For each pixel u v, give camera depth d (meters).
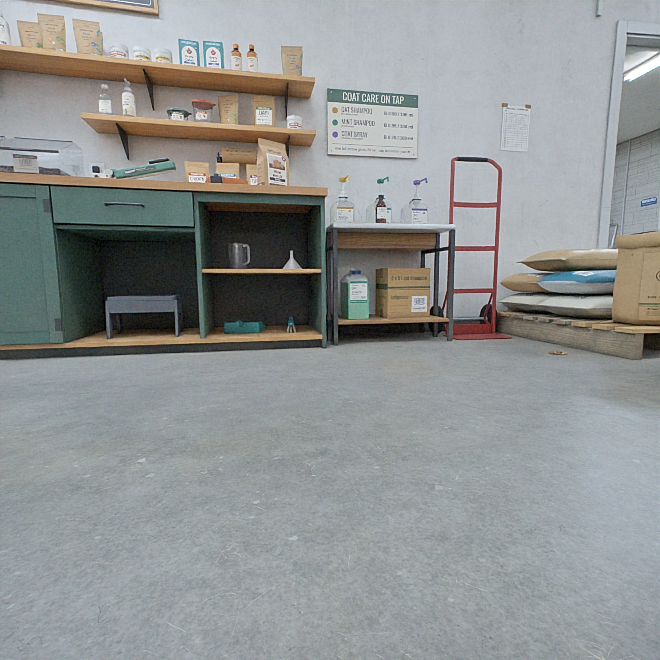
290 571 0.554
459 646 0.444
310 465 0.865
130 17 2.515
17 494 0.769
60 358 2.109
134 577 0.549
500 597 0.510
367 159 2.866
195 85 2.570
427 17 2.835
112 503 0.729
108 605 0.504
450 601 0.503
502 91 2.990
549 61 3.029
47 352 2.135
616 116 3.159
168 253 2.681
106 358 2.097
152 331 2.571
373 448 0.950
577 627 0.470
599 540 0.621
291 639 0.452
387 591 0.519
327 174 2.827
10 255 2.006
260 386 1.514
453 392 1.418
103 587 0.533
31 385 1.567
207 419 1.158
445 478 0.807
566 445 0.967
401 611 0.488
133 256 2.645
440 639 0.452
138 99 2.568
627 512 0.695
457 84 2.924
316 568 0.559
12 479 0.827
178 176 2.656
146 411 1.237
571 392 1.415
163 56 2.394
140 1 2.498
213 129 2.472
